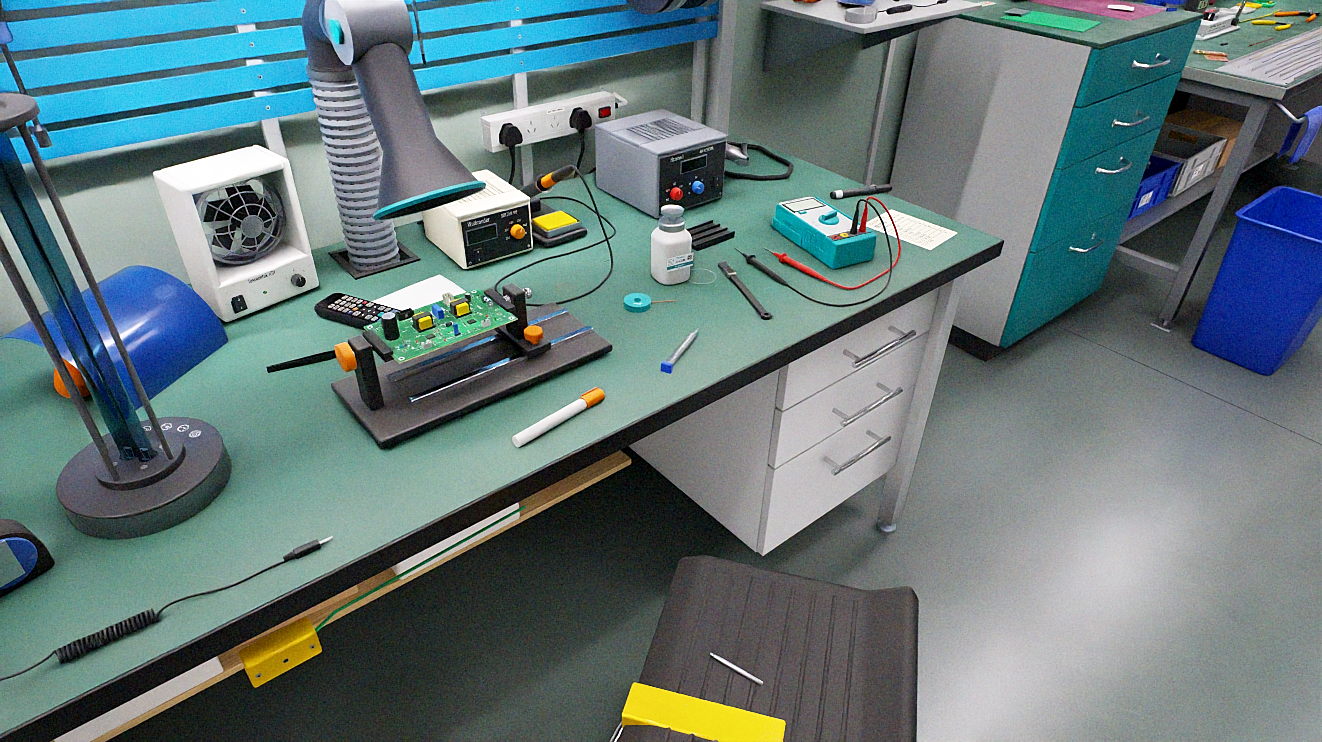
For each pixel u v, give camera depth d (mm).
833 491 1653
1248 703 1574
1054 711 1549
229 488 907
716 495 1633
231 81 1198
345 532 858
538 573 1790
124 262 1266
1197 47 2563
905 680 974
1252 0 3237
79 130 1106
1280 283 2357
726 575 1132
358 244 1305
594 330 1194
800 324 1222
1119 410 2332
